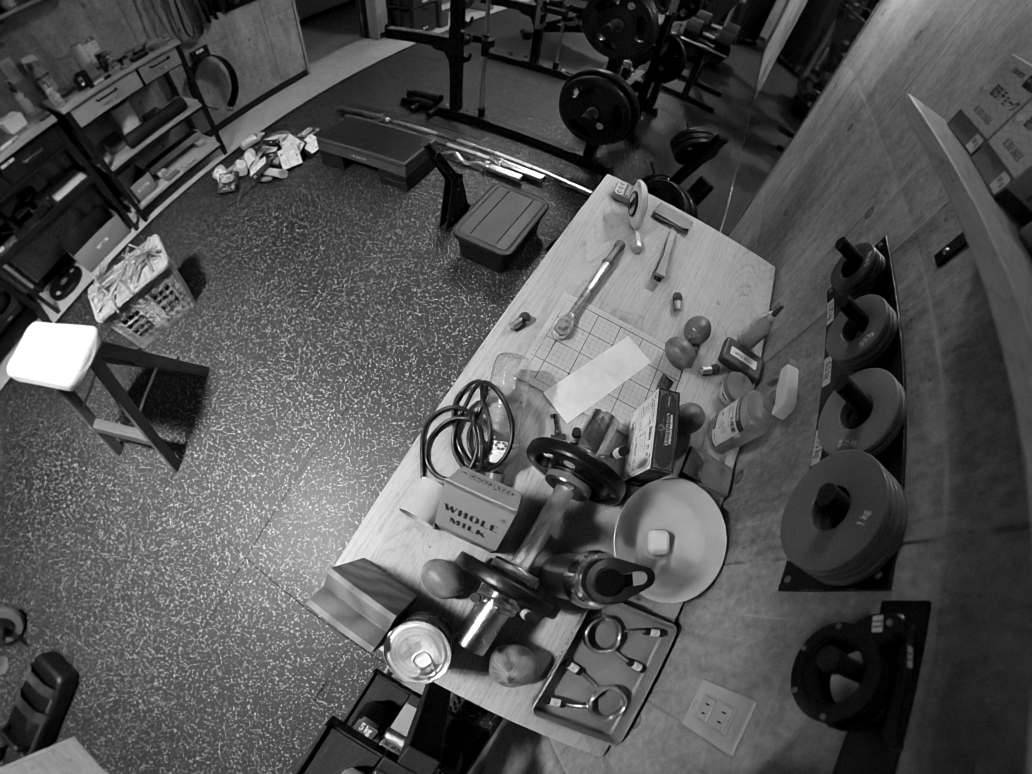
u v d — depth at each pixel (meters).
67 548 1.083
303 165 2.080
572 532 0.637
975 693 0.137
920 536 0.249
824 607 0.320
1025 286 0.133
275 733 0.975
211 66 1.866
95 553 1.105
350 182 2.027
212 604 1.132
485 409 0.637
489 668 0.508
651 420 0.606
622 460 0.695
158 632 1.042
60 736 0.772
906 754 0.153
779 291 0.892
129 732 0.853
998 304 0.137
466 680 0.524
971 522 0.203
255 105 2.388
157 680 0.965
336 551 1.288
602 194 0.976
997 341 0.233
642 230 0.935
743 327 0.848
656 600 0.534
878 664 0.182
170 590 1.119
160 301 1.600
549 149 2.257
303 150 2.081
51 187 1.325
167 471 1.302
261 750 0.938
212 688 1.001
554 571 0.519
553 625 0.572
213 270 1.716
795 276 0.822
